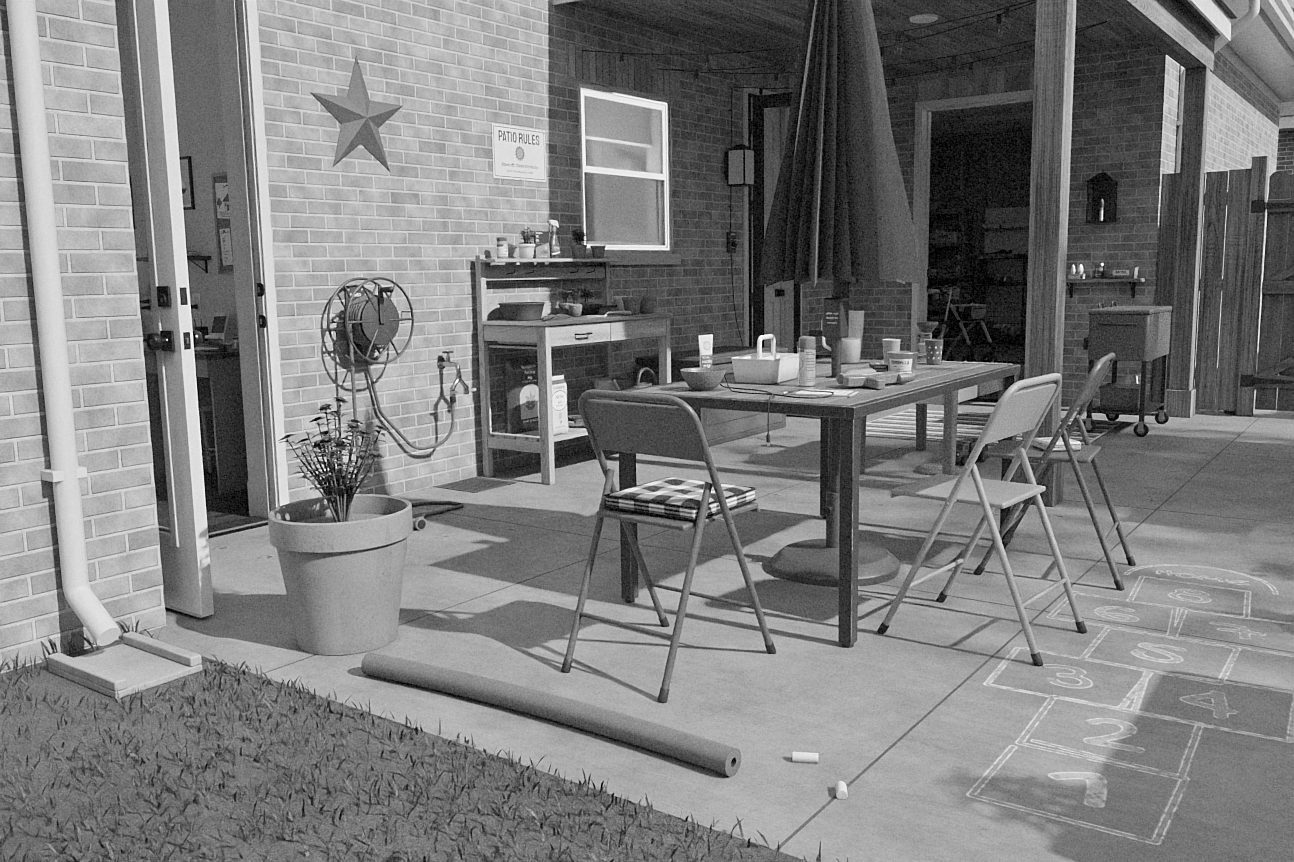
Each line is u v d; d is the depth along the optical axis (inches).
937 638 131.30
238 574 164.89
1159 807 89.68
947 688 115.70
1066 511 197.54
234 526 195.43
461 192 231.72
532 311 232.96
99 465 132.53
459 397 235.46
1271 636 130.02
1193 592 147.85
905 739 103.39
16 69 119.77
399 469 223.03
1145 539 176.60
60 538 127.37
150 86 134.22
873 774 96.37
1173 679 117.14
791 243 151.70
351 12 205.47
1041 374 200.07
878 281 145.53
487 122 236.54
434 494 222.44
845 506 126.13
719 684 117.90
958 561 141.48
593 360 272.33
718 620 139.43
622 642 131.77
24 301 124.16
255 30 188.45
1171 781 94.13
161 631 138.81
